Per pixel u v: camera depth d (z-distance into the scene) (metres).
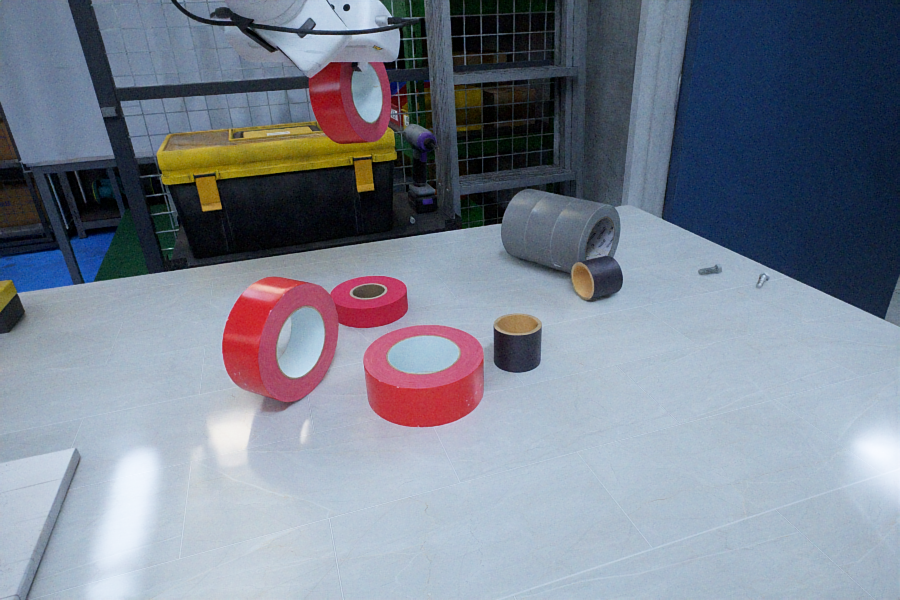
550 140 1.886
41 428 0.606
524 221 0.894
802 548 0.437
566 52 1.580
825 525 0.456
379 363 0.605
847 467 0.511
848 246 1.861
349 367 0.689
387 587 0.420
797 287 0.838
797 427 0.562
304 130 1.306
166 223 3.370
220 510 0.493
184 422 0.605
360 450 0.555
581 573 0.424
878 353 0.674
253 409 0.621
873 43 1.568
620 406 0.601
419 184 1.488
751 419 0.575
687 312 0.782
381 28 0.569
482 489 0.503
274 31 0.572
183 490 0.516
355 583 0.424
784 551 0.436
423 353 0.664
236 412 0.617
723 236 1.712
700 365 0.665
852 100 1.628
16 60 2.076
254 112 2.415
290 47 0.575
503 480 0.512
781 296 0.814
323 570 0.435
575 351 0.702
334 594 0.417
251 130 1.344
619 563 0.431
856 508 0.470
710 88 1.497
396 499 0.496
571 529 0.461
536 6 1.697
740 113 1.552
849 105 1.633
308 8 0.569
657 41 1.447
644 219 1.135
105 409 0.632
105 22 2.117
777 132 1.608
